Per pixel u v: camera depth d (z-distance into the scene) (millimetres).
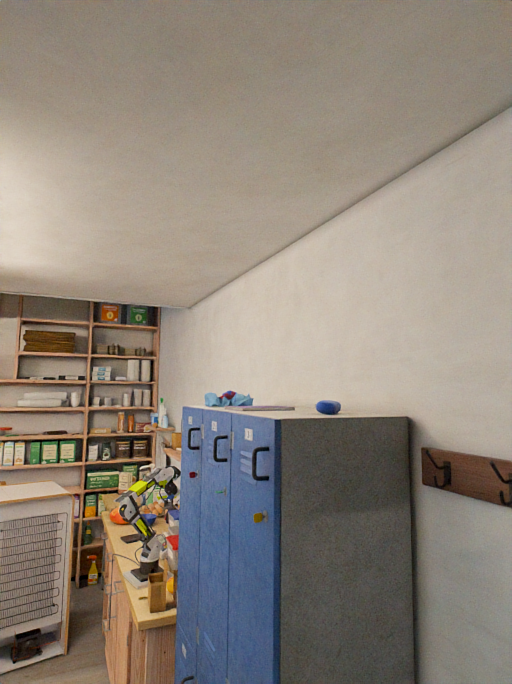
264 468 1112
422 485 1211
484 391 1050
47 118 1090
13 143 1203
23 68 920
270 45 852
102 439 4514
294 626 1044
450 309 1156
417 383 1248
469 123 1091
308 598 1065
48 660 3011
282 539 1052
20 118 1091
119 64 906
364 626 1121
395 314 1347
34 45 858
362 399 1471
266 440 1111
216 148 1216
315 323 1773
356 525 1140
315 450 1111
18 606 2957
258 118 1080
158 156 1261
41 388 4330
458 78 935
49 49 868
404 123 1094
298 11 775
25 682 2783
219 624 1342
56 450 4134
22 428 4231
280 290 2080
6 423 4181
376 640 1132
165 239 1957
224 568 1329
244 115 1069
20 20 800
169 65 907
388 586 1163
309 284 1834
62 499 3175
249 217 1698
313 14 780
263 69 915
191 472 1620
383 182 1402
